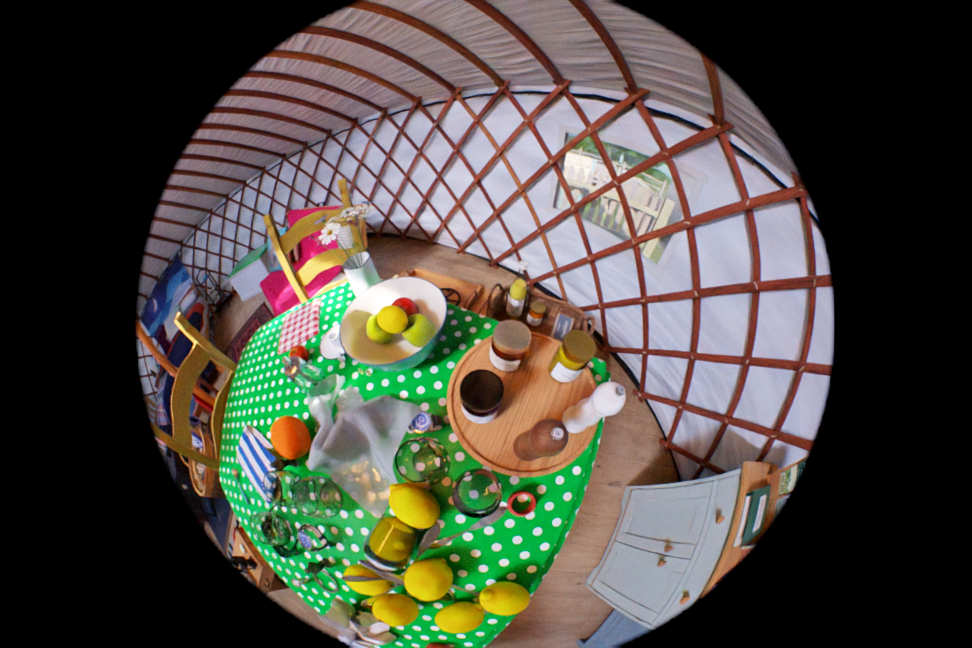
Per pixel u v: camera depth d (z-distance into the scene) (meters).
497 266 1.892
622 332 1.169
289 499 0.167
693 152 0.340
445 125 1.137
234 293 1.760
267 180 1.248
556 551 0.222
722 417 0.479
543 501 0.278
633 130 0.509
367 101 0.846
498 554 0.210
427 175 1.584
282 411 0.336
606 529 0.616
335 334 0.465
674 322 0.801
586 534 0.620
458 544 0.223
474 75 0.638
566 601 0.313
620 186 0.738
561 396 0.376
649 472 0.789
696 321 0.646
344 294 0.603
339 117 0.944
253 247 1.738
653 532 0.360
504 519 0.258
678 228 0.584
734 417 0.423
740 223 0.305
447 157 1.379
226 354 1.102
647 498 0.549
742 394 0.401
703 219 0.451
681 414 0.763
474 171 1.371
